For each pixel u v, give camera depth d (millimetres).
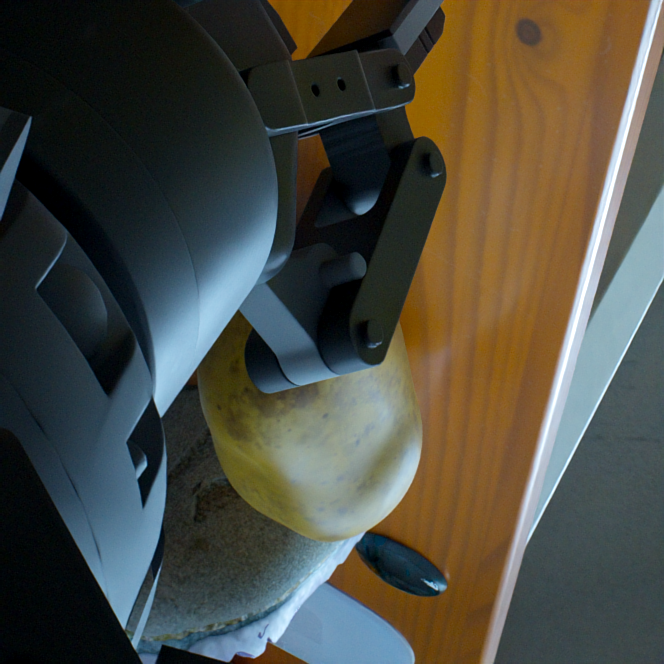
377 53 338
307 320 304
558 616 1021
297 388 470
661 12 396
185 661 91
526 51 422
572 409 684
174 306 228
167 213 228
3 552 83
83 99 225
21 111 217
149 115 232
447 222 489
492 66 432
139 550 199
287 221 296
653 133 777
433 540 633
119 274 218
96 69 230
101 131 224
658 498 1077
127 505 193
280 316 301
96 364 200
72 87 225
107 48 234
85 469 184
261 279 291
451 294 513
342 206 346
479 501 595
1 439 92
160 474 205
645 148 771
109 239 216
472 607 657
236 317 481
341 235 326
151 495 202
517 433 551
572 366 533
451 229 490
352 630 723
